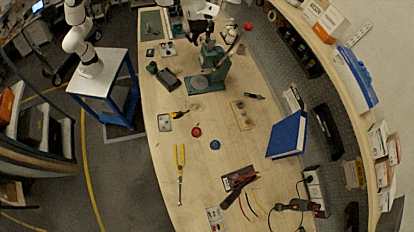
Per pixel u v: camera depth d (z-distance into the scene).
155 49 0.893
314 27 0.405
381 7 0.179
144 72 0.807
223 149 0.734
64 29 1.682
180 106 0.775
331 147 0.508
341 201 0.470
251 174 0.598
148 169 1.384
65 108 1.346
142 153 1.434
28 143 0.597
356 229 0.322
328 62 0.339
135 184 1.285
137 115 1.576
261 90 0.946
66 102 1.377
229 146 0.747
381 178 0.201
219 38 1.067
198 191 0.625
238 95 0.886
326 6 0.328
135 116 1.564
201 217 0.575
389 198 0.148
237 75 0.949
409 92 0.172
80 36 0.527
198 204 0.599
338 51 0.318
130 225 1.079
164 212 1.237
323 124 0.571
